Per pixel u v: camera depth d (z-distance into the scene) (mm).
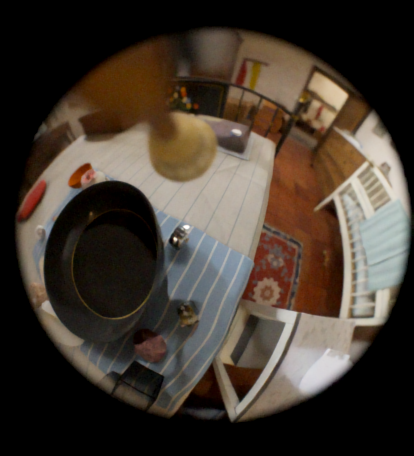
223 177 391
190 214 314
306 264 911
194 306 216
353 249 569
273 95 1681
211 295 231
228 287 242
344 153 871
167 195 330
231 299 230
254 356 334
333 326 171
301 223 1108
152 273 223
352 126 832
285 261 895
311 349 146
